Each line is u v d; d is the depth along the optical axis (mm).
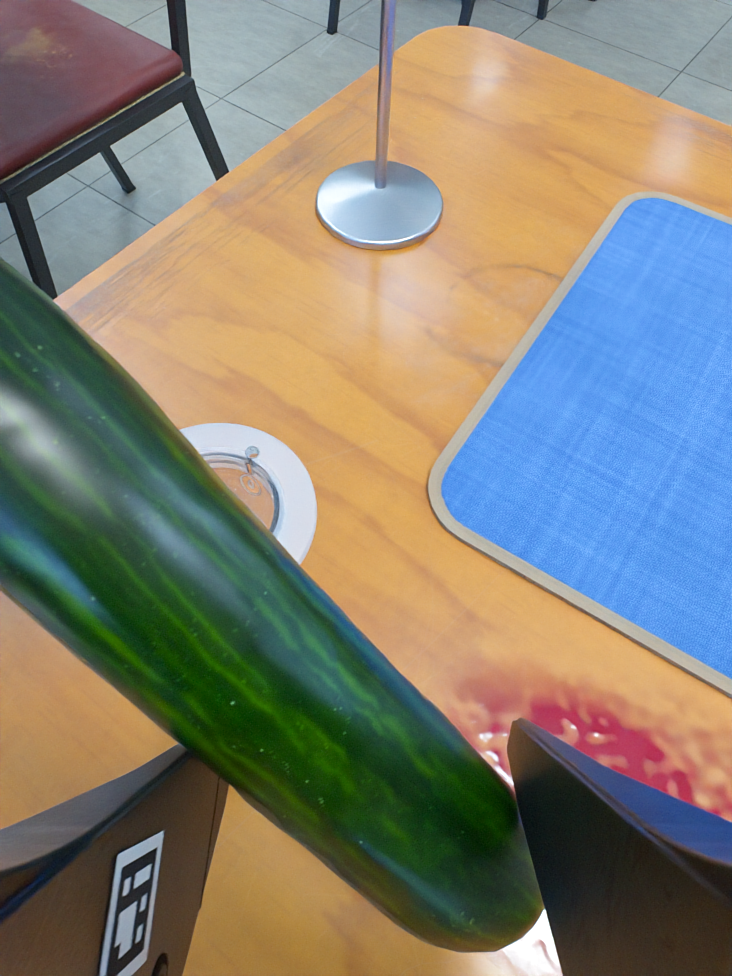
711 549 240
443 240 322
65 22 961
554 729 210
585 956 96
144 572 95
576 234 327
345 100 379
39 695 211
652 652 223
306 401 272
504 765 204
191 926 112
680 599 230
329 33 1815
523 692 216
